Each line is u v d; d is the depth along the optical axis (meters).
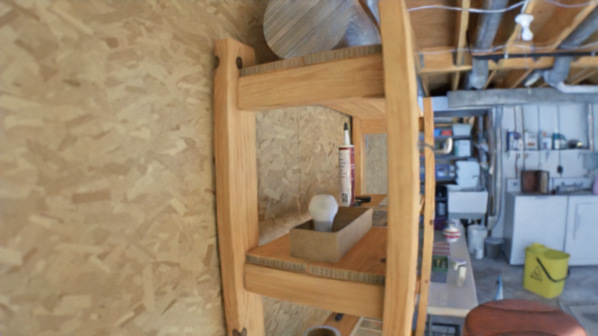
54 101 0.301
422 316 1.186
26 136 0.271
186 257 0.497
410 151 0.387
